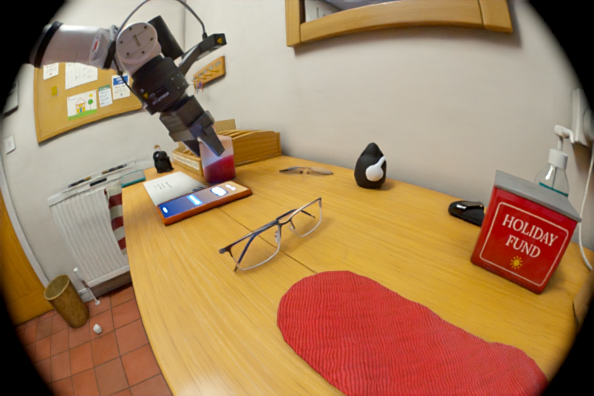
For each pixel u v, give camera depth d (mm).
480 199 301
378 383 87
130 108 906
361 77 394
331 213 286
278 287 171
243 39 606
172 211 286
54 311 715
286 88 556
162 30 228
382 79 364
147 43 200
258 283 176
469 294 137
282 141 644
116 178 890
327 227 255
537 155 193
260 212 297
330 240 230
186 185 417
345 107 452
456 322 117
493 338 92
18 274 494
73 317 675
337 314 139
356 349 109
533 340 71
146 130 1038
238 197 337
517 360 64
